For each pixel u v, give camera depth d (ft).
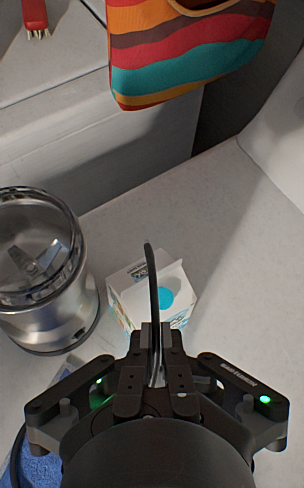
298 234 1.612
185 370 0.684
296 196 1.674
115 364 0.767
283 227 1.623
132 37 1.515
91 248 1.542
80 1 2.400
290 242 1.593
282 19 2.562
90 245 1.548
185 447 0.438
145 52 1.568
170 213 1.629
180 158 2.920
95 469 0.429
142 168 2.728
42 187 2.274
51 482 1.157
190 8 1.839
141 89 1.707
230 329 1.423
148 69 1.625
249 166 1.756
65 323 1.197
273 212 1.654
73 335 1.245
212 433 0.478
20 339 1.193
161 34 1.519
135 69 1.615
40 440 0.622
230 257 1.551
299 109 1.609
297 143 1.661
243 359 1.378
